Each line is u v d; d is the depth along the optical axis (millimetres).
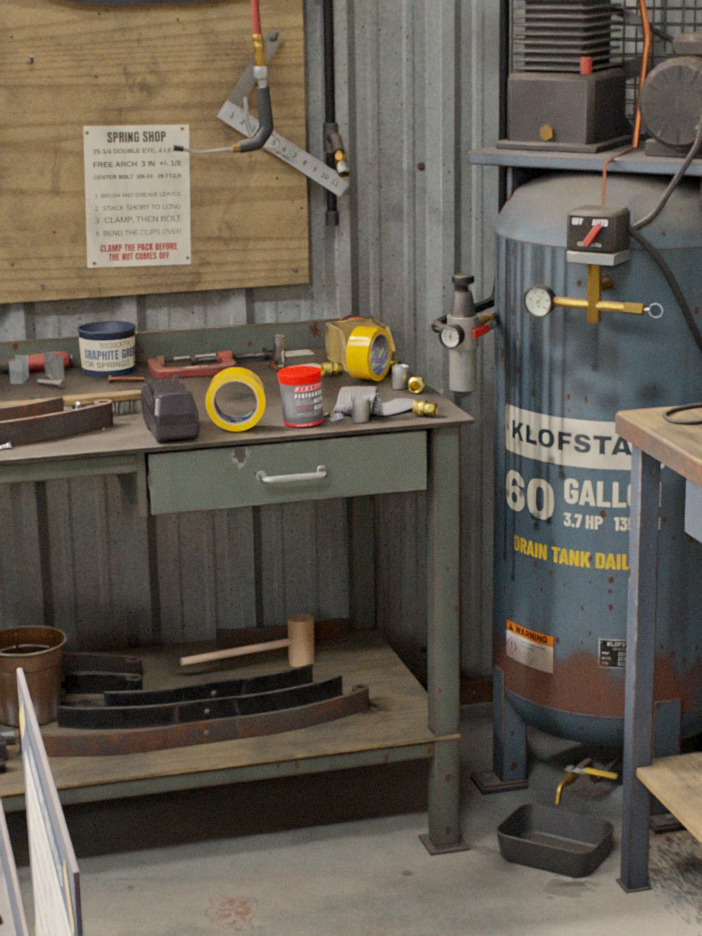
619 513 3595
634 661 3384
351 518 4082
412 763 4060
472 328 3556
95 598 4091
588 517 3612
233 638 4051
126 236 3838
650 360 3509
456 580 3531
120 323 3862
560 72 3612
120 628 4124
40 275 3814
